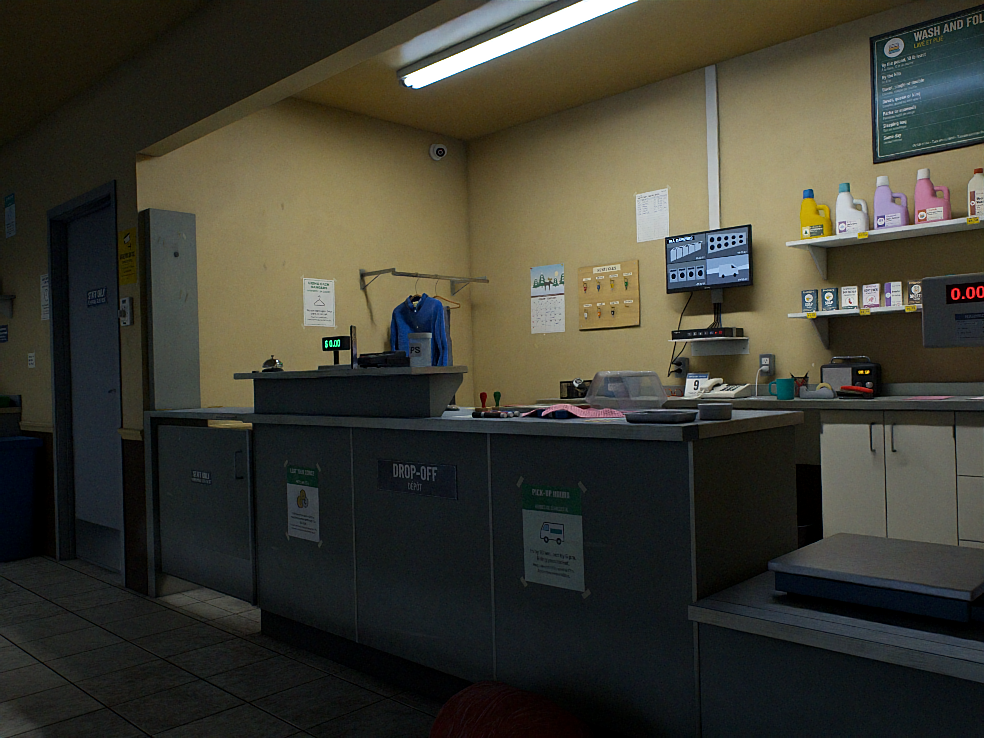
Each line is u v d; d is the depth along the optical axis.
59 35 3.803
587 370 5.022
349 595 2.949
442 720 2.008
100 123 4.376
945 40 3.605
